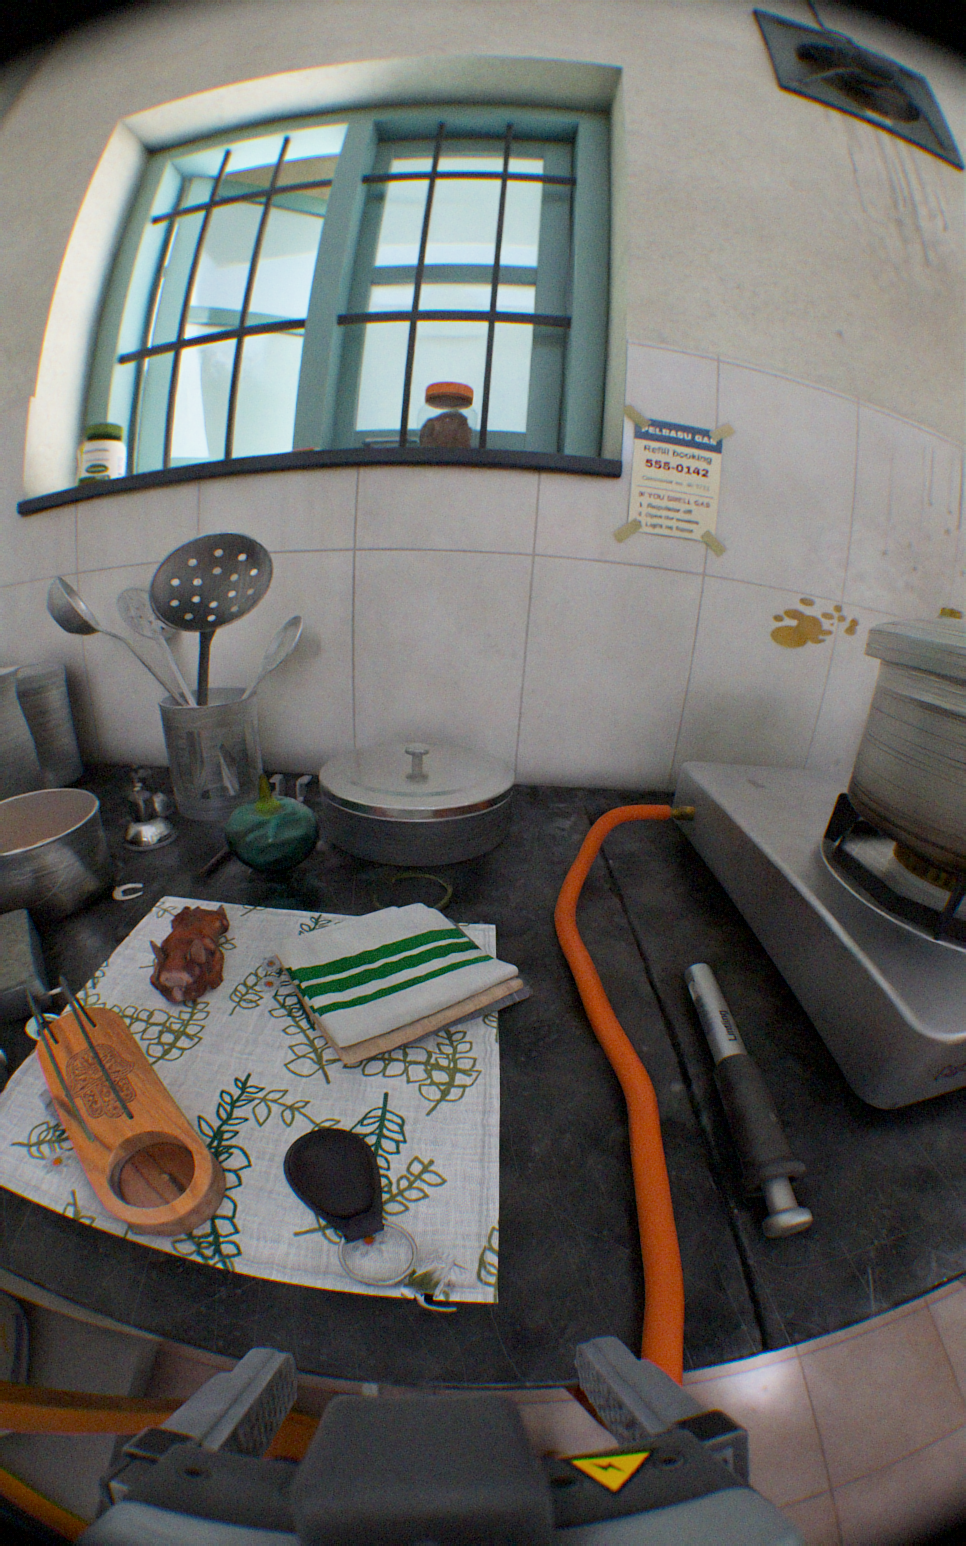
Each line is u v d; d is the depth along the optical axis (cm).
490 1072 24.6
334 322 49.0
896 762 25.1
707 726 61.7
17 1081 18.0
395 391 59.8
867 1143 18.4
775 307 37.8
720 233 33.0
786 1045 25.9
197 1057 23.1
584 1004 28.9
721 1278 13.1
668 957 34.5
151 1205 14.0
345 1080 23.3
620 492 49.9
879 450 44.7
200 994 27.0
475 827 45.4
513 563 53.7
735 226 32.1
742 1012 28.9
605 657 58.3
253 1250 13.7
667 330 41.0
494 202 43.0
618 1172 18.9
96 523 49.5
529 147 35.4
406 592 55.2
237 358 51.5
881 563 51.4
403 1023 25.8
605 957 34.4
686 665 58.4
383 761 51.1
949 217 22.4
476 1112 22.1
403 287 51.3
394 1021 25.7
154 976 27.2
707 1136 20.6
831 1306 10.5
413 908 37.7
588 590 54.9
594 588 54.8
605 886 43.4
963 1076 17.6
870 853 33.1
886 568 51.6
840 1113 20.6
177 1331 9.3
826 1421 23.8
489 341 52.1
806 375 41.9
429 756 53.3
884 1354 32.6
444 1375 9.6
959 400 39.7
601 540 52.4
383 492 50.1
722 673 58.7
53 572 51.8
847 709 60.2
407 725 62.0
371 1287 13.0
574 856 48.2
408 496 50.4
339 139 32.3
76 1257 10.8
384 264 49.0
